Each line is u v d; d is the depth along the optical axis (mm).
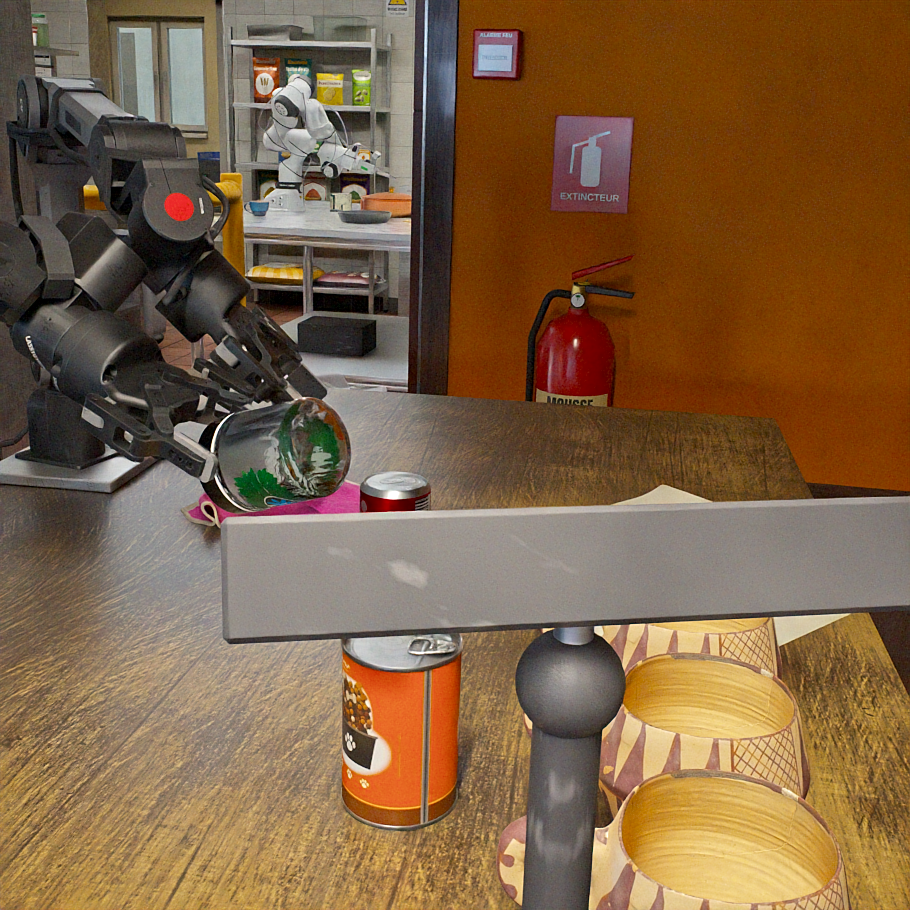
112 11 9729
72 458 1296
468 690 838
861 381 2125
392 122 7317
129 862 634
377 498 1005
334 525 246
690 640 683
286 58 7207
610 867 484
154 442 788
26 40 2515
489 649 904
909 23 1942
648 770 577
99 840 652
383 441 1480
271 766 732
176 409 832
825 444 2172
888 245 2048
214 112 9790
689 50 2027
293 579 244
